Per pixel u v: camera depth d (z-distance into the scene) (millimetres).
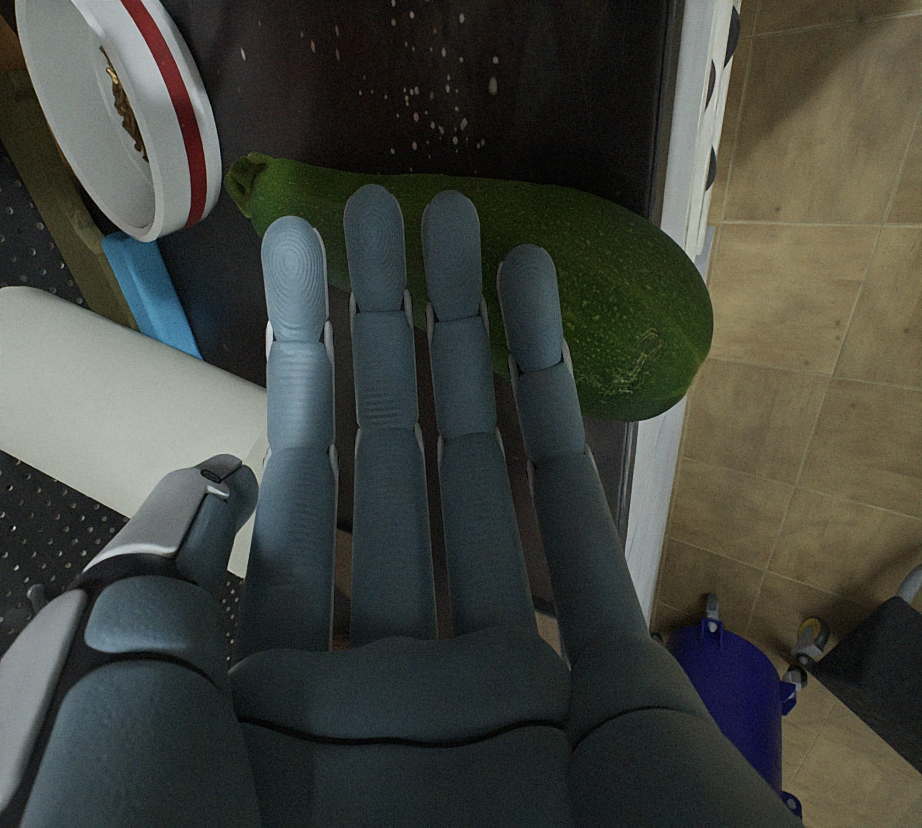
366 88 168
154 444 236
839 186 739
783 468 995
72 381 249
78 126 237
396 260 101
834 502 971
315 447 101
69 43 221
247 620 78
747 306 888
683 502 1171
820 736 1285
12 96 276
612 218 111
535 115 142
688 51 172
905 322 773
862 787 1289
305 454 98
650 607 1043
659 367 107
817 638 1069
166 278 308
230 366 327
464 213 92
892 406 838
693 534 1200
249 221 240
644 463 292
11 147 309
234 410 246
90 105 240
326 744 56
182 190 215
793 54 698
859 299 792
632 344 106
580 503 84
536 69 136
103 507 409
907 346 786
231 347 313
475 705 58
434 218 92
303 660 65
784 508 1036
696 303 107
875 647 937
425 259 98
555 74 134
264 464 101
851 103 689
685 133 204
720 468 1074
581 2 122
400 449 103
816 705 1243
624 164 135
